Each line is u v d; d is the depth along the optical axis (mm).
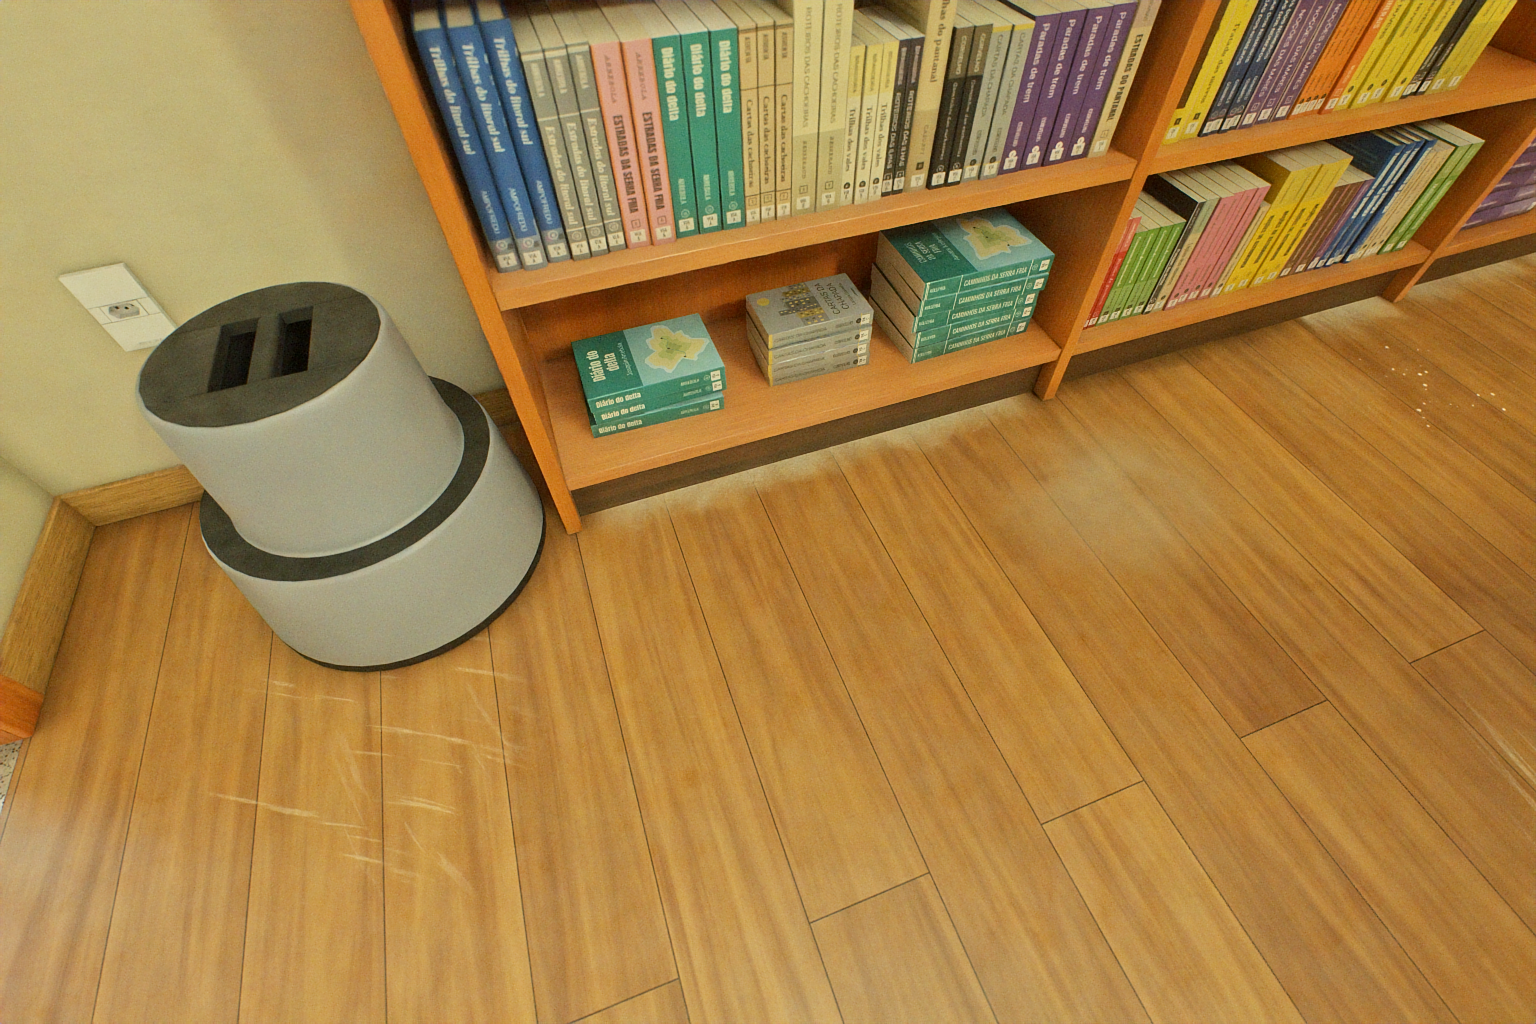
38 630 947
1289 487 1130
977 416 1240
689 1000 713
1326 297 1386
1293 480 1139
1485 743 865
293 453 720
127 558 1069
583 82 653
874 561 1050
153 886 783
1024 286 1098
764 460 1162
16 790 850
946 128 816
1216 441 1196
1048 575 1030
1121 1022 696
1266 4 834
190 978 727
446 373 1134
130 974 730
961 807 829
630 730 892
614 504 1115
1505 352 1336
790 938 747
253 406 699
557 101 655
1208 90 908
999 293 1093
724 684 930
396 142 862
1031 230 1159
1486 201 1336
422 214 937
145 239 845
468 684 934
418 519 857
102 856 803
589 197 734
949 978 722
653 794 842
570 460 1024
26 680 907
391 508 830
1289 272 1288
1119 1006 705
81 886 783
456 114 637
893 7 774
